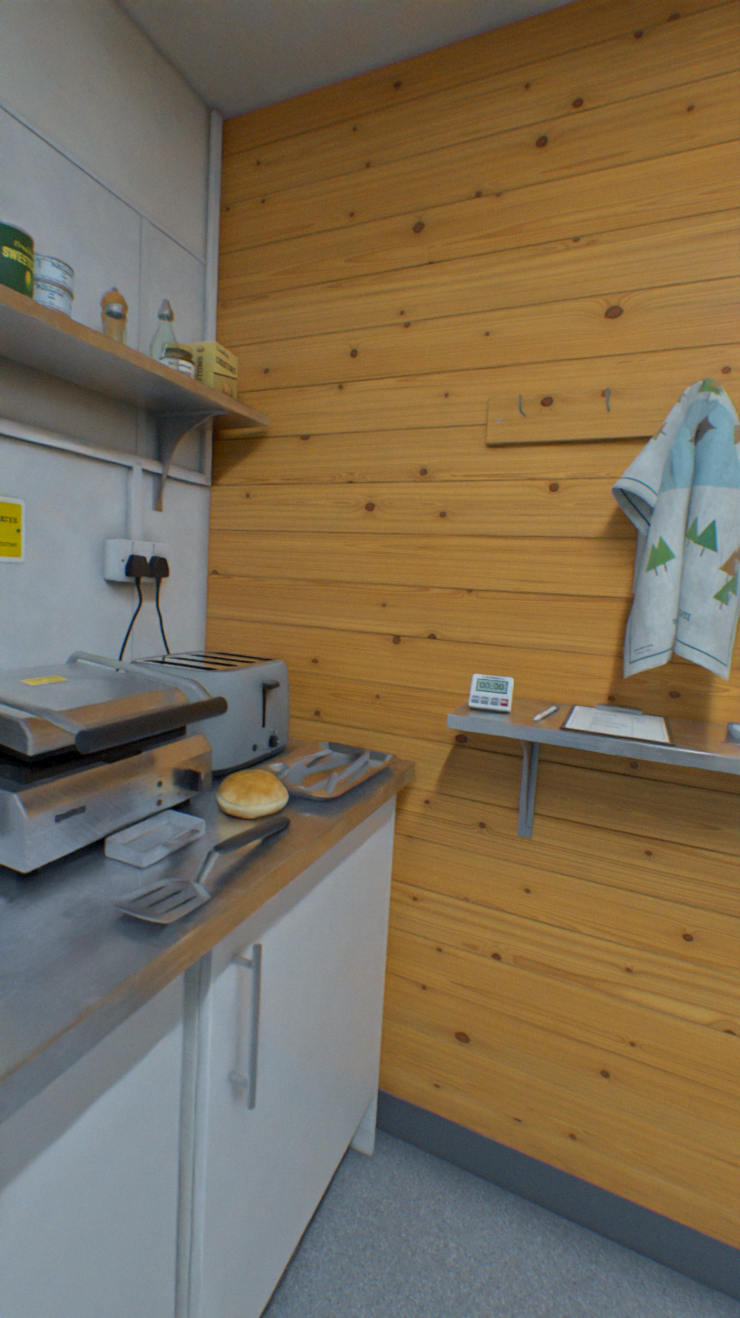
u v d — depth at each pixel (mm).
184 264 1359
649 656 964
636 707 1117
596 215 1097
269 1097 879
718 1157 1102
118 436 1232
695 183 1029
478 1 1103
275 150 1373
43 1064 461
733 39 995
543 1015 1225
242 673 1113
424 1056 1345
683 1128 1124
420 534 1280
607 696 1137
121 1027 608
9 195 986
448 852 1292
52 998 511
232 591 1497
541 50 1121
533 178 1140
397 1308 1059
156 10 1157
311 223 1345
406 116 1238
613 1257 1159
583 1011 1190
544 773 1196
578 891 1181
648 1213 1156
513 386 1178
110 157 1161
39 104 1023
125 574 1225
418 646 1294
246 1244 855
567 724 967
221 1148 773
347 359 1326
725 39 999
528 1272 1126
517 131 1147
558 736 939
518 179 1152
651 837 1121
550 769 1190
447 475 1245
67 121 1072
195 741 944
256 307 1419
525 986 1237
